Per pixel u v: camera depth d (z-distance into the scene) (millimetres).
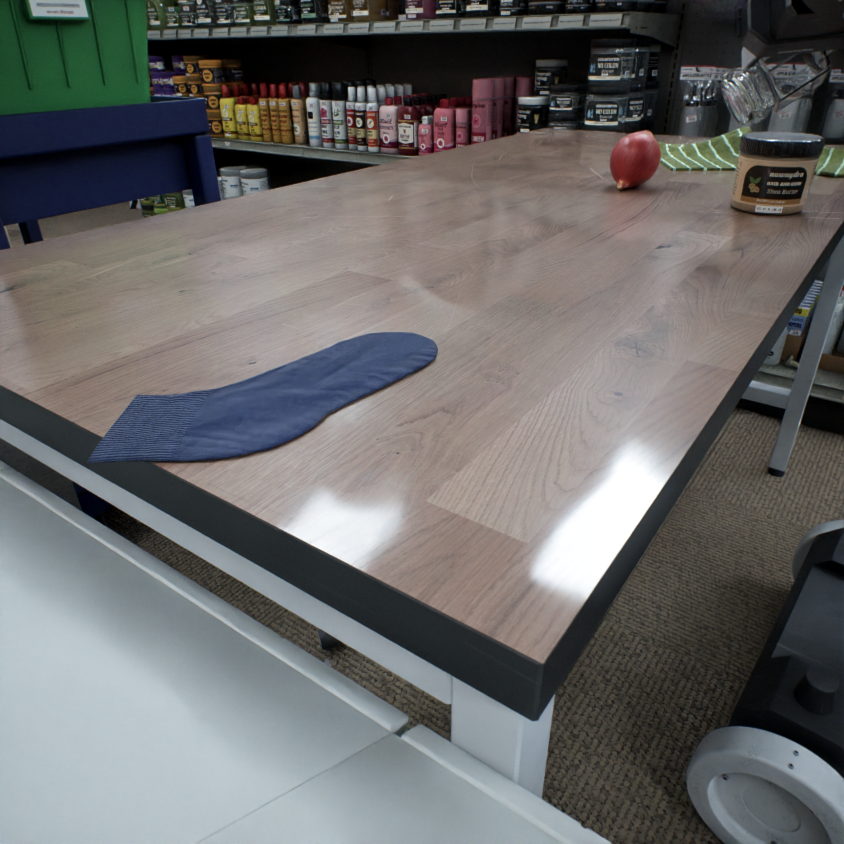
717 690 1094
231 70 2723
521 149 1330
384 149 2300
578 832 269
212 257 688
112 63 1155
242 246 723
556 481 330
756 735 815
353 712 313
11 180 1074
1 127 998
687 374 433
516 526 300
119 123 1139
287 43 2846
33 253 711
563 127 1907
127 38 1160
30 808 202
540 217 820
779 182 789
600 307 543
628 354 462
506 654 244
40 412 414
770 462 1615
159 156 1266
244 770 249
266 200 934
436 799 266
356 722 305
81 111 1084
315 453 356
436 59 2472
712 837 894
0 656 274
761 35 587
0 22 1002
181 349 481
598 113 1830
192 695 287
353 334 501
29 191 1100
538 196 930
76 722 248
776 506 1519
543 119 1954
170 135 1221
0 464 517
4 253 713
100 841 198
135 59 1181
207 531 346
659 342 479
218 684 302
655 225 777
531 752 300
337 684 331
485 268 640
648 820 914
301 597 337
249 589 1313
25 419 434
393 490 326
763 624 1215
